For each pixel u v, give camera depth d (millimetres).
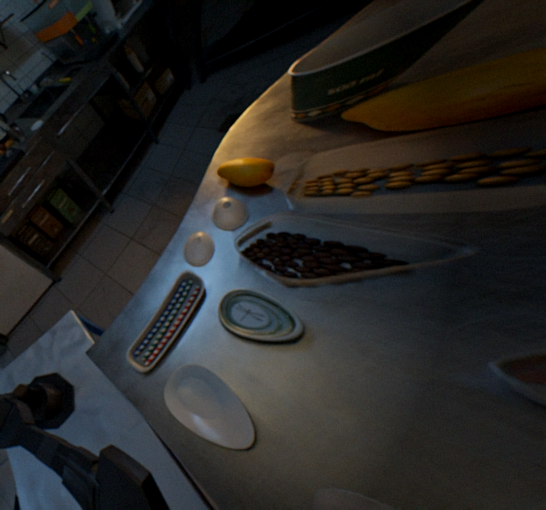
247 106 1428
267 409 328
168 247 605
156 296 565
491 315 310
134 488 202
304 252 374
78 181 2178
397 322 321
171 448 363
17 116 1919
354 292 340
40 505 535
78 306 1772
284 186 441
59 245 1951
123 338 572
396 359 311
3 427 372
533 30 428
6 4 1606
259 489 314
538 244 324
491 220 340
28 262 1906
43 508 528
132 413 516
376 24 433
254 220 444
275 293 372
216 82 1717
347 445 301
